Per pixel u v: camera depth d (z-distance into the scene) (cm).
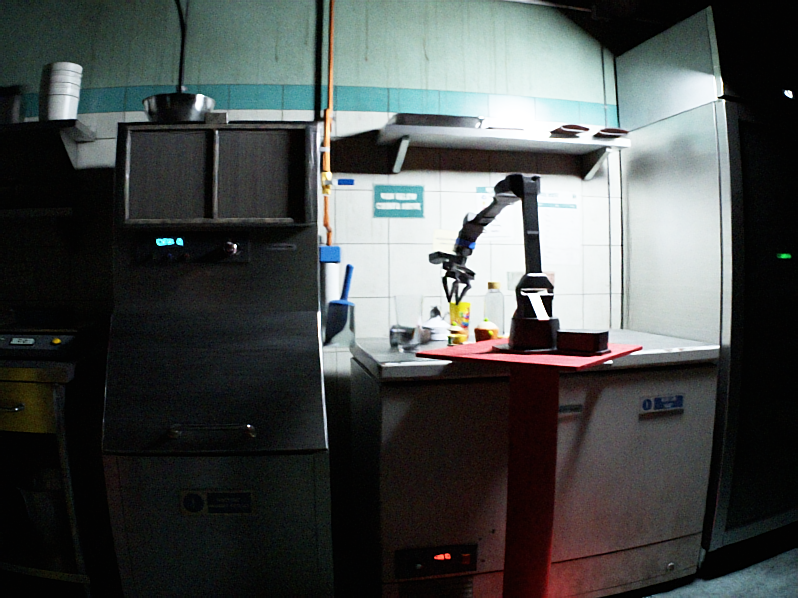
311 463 166.9
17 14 215.8
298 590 166.7
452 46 251.4
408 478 176.7
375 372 177.6
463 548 179.7
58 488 192.2
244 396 168.9
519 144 242.9
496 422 181.3
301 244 189.2
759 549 215.0
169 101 187.3
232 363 172.9
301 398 171.4
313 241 189.8
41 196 221.6
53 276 223.3
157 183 183.3
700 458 195.8
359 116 244.8
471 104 253.3
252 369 173.0
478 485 180.7
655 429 191.8
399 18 247.0
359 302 246.2
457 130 227.6
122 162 176.4
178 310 182.5
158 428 160.2
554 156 260.5
